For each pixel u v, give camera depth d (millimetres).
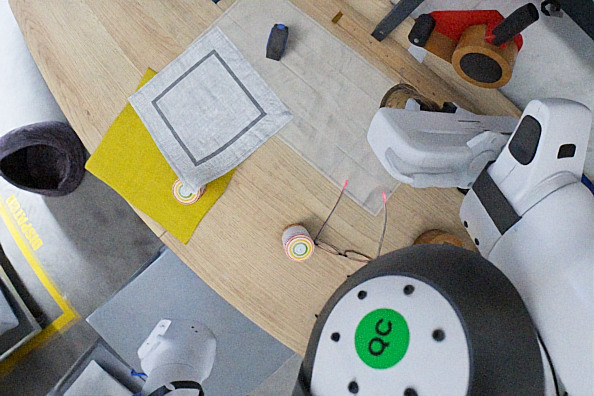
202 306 467
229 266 417
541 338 50
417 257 85
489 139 175
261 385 673
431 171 170
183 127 555
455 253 79
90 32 665
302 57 621
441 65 550
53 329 763
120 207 1150
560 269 61
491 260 102
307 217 461
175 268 518
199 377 291
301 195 484
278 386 667
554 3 226
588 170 344
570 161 103
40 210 1103
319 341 72
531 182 106
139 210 471
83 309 850
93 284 930
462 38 386
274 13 674
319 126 548
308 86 589
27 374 597
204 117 564
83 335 771
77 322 806
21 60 1532
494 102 473
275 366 375
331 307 84
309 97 578
